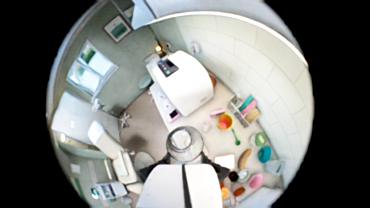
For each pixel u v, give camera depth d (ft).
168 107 2.235
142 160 4.763
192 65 1.393
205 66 2.218
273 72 0.500
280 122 0.629
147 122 5.982
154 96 2.579
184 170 0.330
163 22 1.984
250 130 1.334
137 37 3.637
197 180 0.249
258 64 0.678
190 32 1.480
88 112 3.940
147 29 3.512
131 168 2.930
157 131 5.423
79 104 3.168
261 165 0.893
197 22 1.024
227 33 0.768
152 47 4.743
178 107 1.573
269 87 0.683
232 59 1.112
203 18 0.834
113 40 2.850
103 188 2.141
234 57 1.035
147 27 3.395
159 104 2.387
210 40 1.214
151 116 6.053
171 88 1.417
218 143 1.512
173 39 2.664
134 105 7.249
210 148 1.530
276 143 0.772
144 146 5.318
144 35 3.764
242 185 0.802
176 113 1.980
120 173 2.806
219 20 0.660
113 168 5.476
